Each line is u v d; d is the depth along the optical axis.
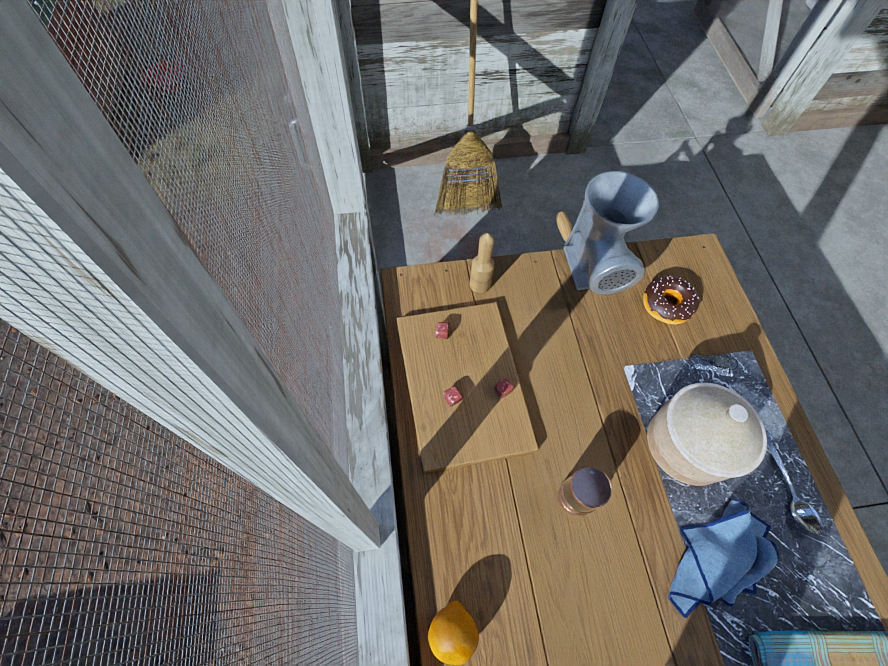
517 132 2.327
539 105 2.213
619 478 0.859
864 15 1.984
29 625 1.484
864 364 1.918
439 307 1.010
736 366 0.938
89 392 1.827
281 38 0.654
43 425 1.767
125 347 0.150
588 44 1.991
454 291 1.028
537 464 0.865
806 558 0.800
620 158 2.415
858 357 1.931
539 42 1.955
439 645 0.685
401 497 1.663
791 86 2.327
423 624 0.750
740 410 0.741
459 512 0.826
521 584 0.777
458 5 1.789
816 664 0.722
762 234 2.208
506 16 1.848
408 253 2.132
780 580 0.784
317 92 0.819
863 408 1.834
